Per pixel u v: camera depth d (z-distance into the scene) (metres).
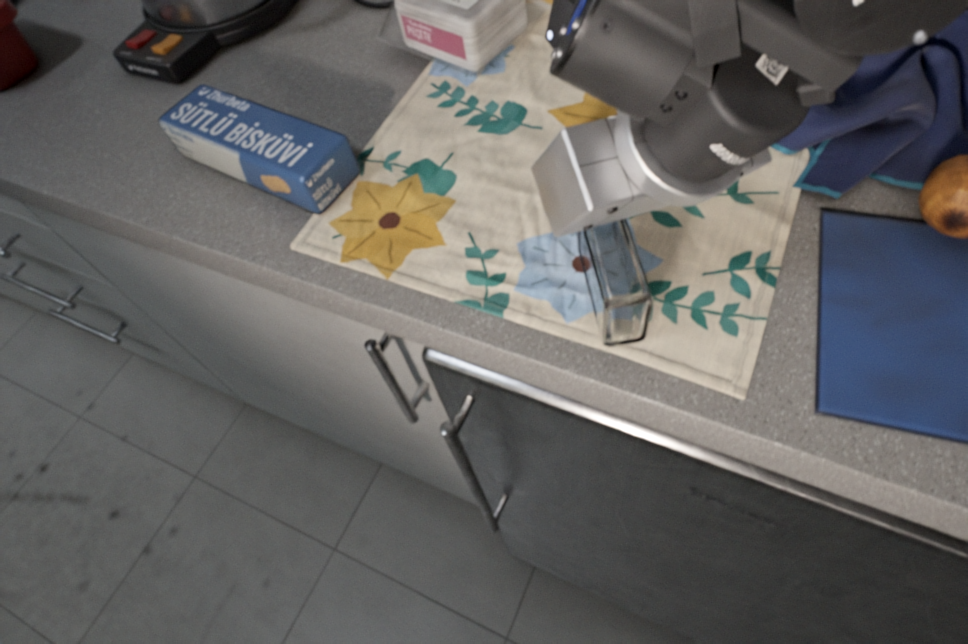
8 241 0.929
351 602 1.196
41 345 1.668
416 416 0.658
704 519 0.515
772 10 0.222
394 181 0.518
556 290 0.434
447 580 1.194
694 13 0.225
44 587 1.295
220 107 0.535
